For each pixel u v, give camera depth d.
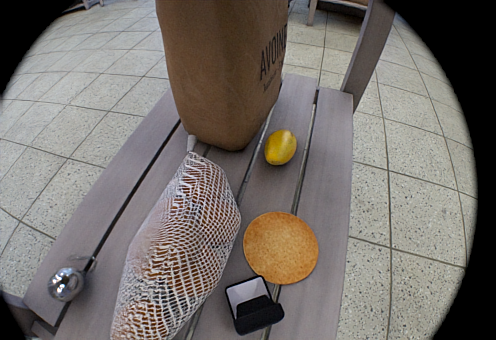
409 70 1.087
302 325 0.283
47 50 1.537
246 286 0.305
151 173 0.431
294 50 1.190
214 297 0.309
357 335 0.478
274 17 0.305
